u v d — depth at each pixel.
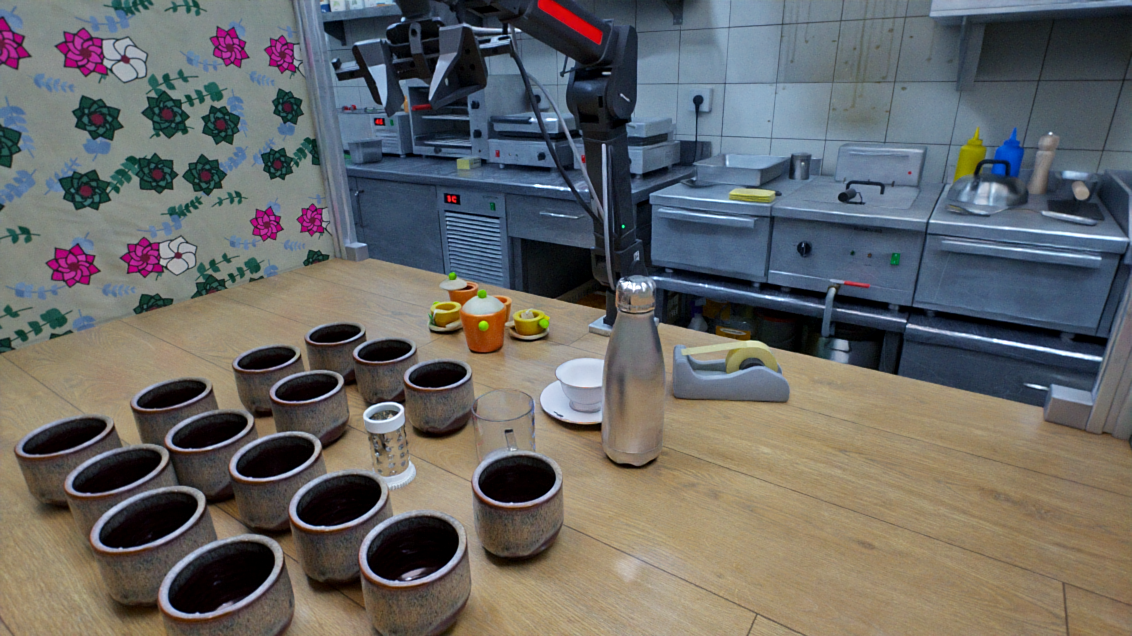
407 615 0.444
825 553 0.552
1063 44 1.811
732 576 0.529
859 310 1.745
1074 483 0.636
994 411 0.771
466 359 0.943
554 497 0.530
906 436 0.723
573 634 0.478
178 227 1.183
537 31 0.740
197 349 0.998
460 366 0.770
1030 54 1.859
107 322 1.115
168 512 0.550
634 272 0.952
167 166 1.147
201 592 0.476
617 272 0.956
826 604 0.500
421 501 0.631
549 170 2.492
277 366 0.771
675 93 2.505
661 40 2.467
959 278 1.583
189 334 1.058
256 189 1.295
